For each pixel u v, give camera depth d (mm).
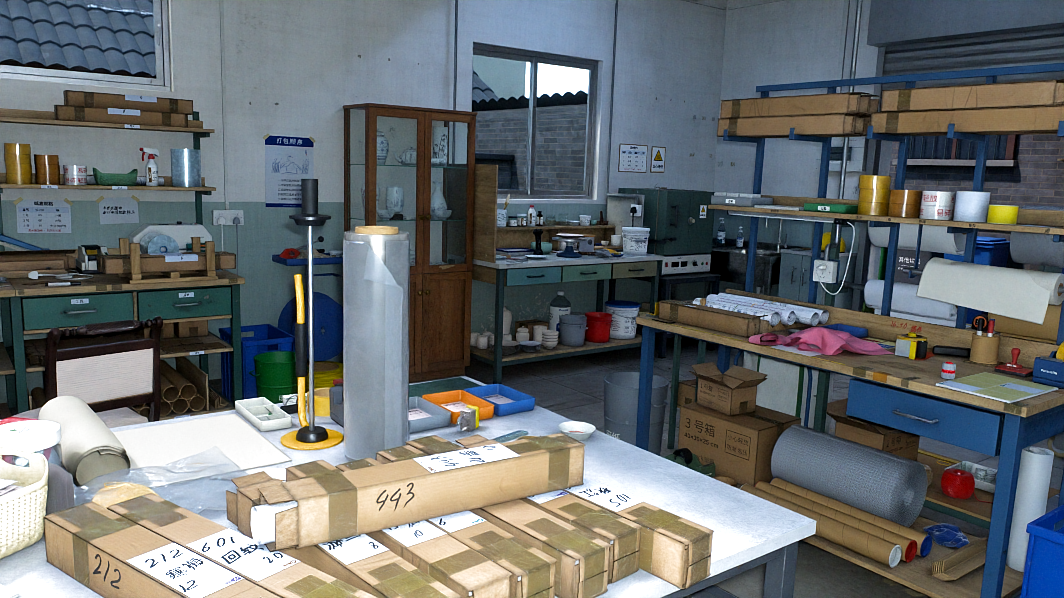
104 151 4242
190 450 1726
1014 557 2601
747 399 3361
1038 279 2498
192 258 3935
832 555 3006
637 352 6337
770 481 3121
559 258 5518
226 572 1081
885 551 2579
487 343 5519
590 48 6101
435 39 5306
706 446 3359
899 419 2473
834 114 2962
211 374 4755
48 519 1223
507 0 5595
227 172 4626
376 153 4779
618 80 6317
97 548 1140
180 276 4045
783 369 3703
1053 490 3194
